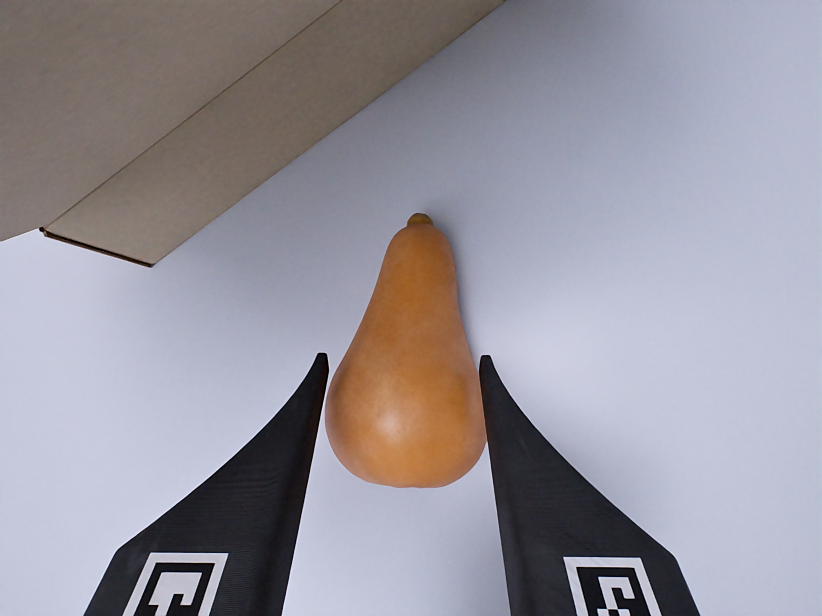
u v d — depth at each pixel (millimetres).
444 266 217
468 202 248
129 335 271
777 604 206
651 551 118
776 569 207
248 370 257
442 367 185
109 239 235
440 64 260
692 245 228
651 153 236
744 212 226
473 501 230
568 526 124
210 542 118
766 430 214
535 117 248
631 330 228
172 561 114
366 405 176
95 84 102
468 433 183
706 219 229
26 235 290
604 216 236
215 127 214
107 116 127
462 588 226
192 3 98
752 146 229
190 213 253
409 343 189
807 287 218
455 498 232
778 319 219
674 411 221
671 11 243
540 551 118
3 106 83
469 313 241
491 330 239
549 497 131
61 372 275
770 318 219
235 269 265
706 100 235
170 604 107
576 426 227
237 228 268
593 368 229
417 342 190
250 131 228
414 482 180
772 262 222
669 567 116
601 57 246
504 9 258
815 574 205
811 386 213
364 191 258
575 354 231
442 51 261
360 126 263
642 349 226
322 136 263
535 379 232
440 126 256
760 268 222
